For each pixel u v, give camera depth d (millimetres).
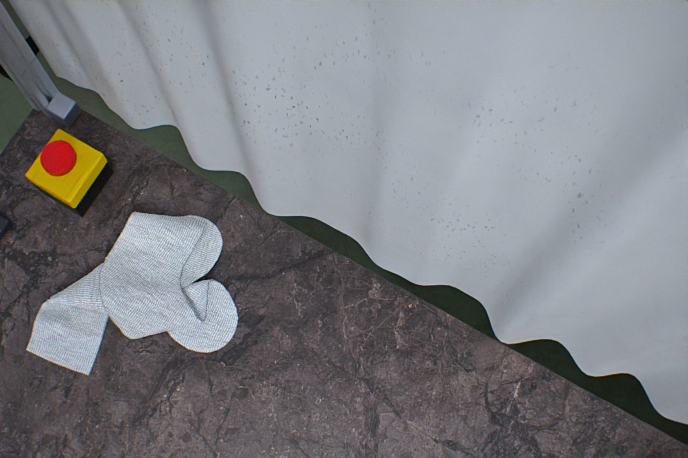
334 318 925
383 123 617
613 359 810
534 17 405
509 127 530
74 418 890
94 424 888
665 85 400
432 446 883
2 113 1778
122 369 907
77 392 898
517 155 567
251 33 578
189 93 785
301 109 687
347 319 925
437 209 701
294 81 641
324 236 1692
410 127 588
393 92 560
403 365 909
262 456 879
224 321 920
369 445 883
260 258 946
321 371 907
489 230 724
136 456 878
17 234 954
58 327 907
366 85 589
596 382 1602
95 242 951
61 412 891
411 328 922
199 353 913
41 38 911
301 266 943
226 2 546
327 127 697
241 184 1726
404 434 887
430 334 920
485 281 858
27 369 906
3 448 878
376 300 931
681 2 347
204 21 636
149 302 908
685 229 526
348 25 527
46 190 925
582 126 489
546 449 881
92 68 889
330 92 631
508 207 657
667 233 535
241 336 919
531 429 888
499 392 900
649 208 489
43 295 932
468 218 709
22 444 880
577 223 582
